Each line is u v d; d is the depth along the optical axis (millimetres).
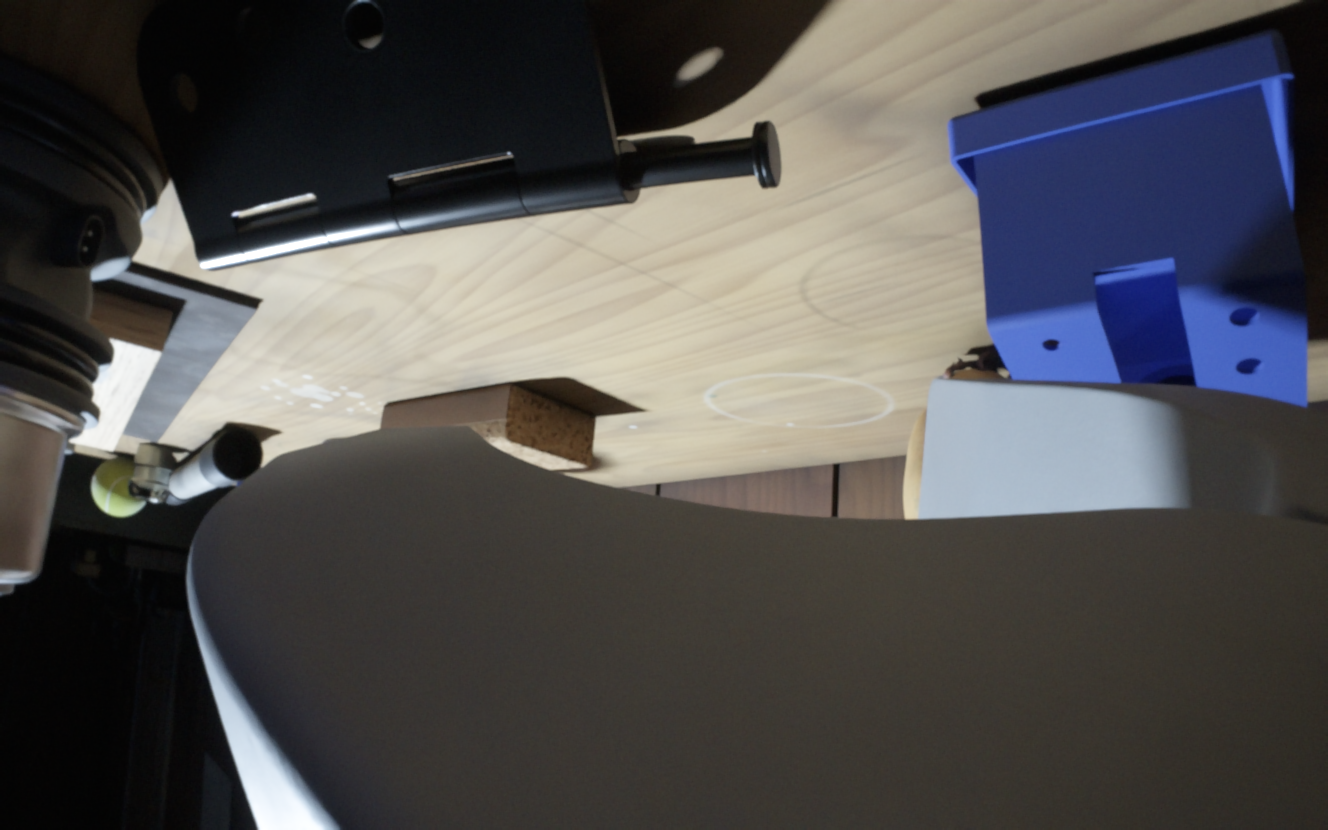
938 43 132
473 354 333
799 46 137
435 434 75
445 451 61
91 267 180
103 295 267
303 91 125
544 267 243
